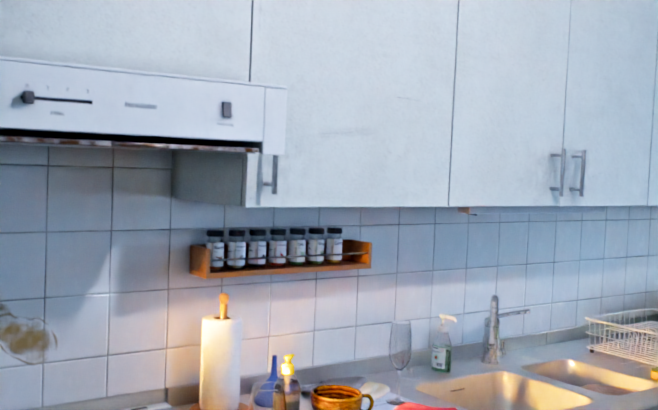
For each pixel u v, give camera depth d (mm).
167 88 1370
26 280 1735
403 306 2402
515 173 2146
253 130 1477
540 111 2191
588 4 2286
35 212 1737
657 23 2498
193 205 1963
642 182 2507
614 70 2380
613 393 2486
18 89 1224
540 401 2331
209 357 1875
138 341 1900
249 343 2086
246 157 1651
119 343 1872
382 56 1844
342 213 2240
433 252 2462
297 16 1697
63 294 1785
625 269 3082
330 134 1770
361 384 2115
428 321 2469
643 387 2412
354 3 1786
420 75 1918
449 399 2321
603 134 2369
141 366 1909
